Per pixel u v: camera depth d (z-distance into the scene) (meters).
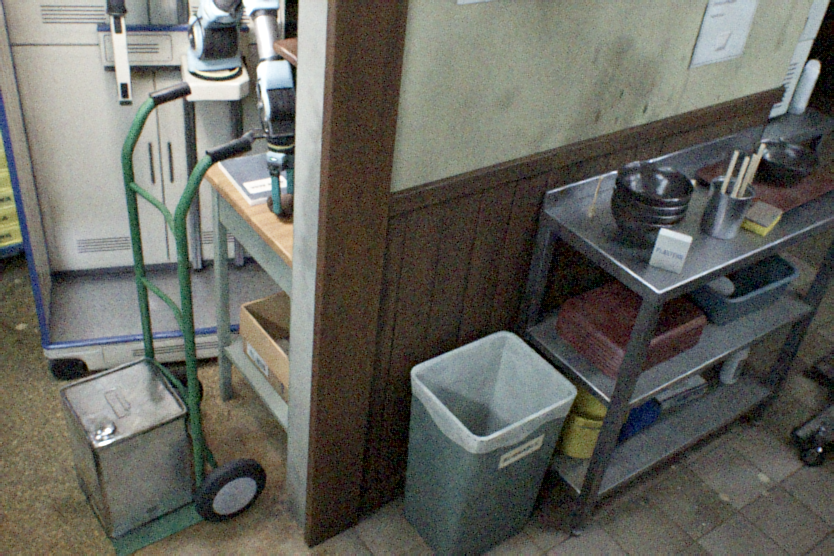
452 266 2.031
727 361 2.710
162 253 2.850
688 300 2.452
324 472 2.119
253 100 2.619
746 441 2.776
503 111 1.846
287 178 2.054
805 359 3.154
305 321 1.915
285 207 2.033
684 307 2.305
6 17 2.267
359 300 1.850
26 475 2.360
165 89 1.913
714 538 2.445
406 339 2.078
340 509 2.254
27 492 2.316
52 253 2.735
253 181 2.151
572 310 2.242
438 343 2.166
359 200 1.689
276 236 1.993
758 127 2.520
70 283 2.786
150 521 2.268
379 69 1.543
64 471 2.385
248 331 2.418
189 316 1.912
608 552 2.367
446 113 1.747
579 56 1.897
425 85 1.672
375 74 1.544
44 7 2.293
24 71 2.378
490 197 1.977
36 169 2.555
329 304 1.800
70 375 2.650
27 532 2.218
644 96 2.124
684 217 1.988
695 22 2.085
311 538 2.246
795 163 2.377
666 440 2.511
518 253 2.163
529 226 2.129
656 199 1.906
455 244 1.993
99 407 2.116
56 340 2.565
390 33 1.514
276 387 2.395
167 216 1.883
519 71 1.809
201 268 2.907
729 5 2.124
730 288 2.471
